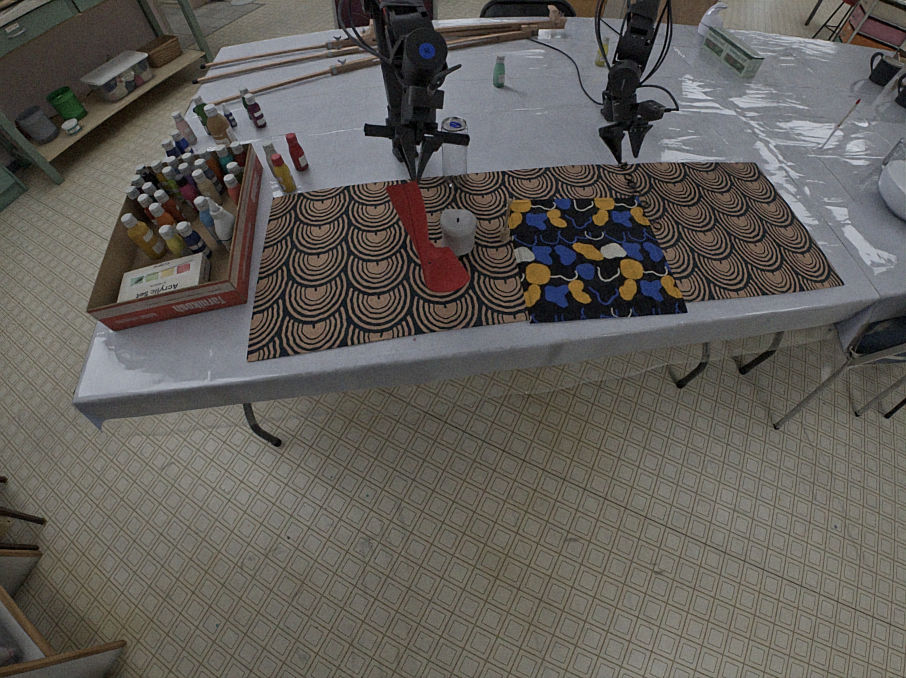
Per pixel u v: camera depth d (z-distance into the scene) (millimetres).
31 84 2076
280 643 1055
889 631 1021
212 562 1158
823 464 1305
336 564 1172
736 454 1334
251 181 861
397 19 527
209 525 1213
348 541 1206
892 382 1465
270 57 1283
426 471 1318
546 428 1390
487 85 1148
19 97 2048
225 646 1042
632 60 735
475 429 1389
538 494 1282
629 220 859
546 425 1395
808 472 1293
